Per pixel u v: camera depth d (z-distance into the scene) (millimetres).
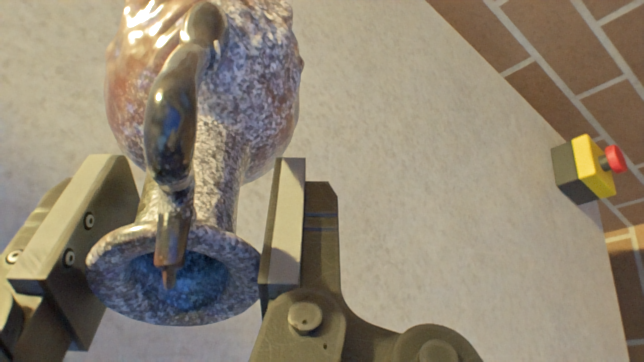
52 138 220
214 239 77
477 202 473
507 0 631
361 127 386
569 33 656
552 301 510
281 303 68
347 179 352
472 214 458
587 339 537
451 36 574
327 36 399
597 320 575
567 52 682
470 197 467
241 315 255
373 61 434
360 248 335
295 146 327
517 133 608
